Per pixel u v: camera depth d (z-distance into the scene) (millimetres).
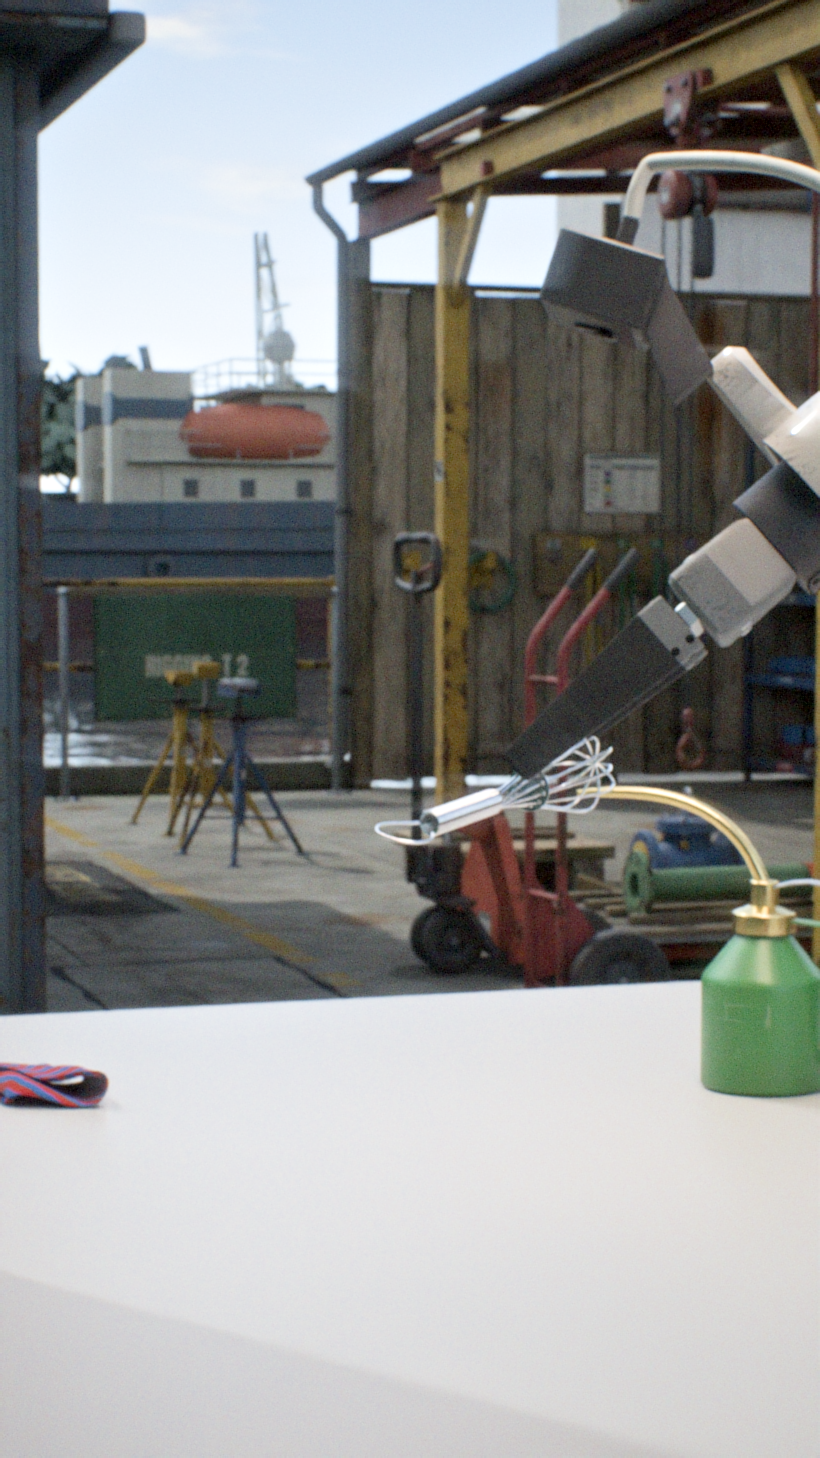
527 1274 1266
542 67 10402
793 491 1135
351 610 13811
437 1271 1271
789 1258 1296
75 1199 1412
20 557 6446
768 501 1139
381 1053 1828
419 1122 1606
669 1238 1334
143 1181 1453
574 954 6869
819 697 7225
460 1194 1425
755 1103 1663
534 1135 1570
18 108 6371
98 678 13203
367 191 13672
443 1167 1488
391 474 13786
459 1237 1335
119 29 6157
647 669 1112
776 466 1153
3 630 6451
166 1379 1104
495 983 7583
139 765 13549
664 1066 1783
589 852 9568
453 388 10228
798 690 14557
